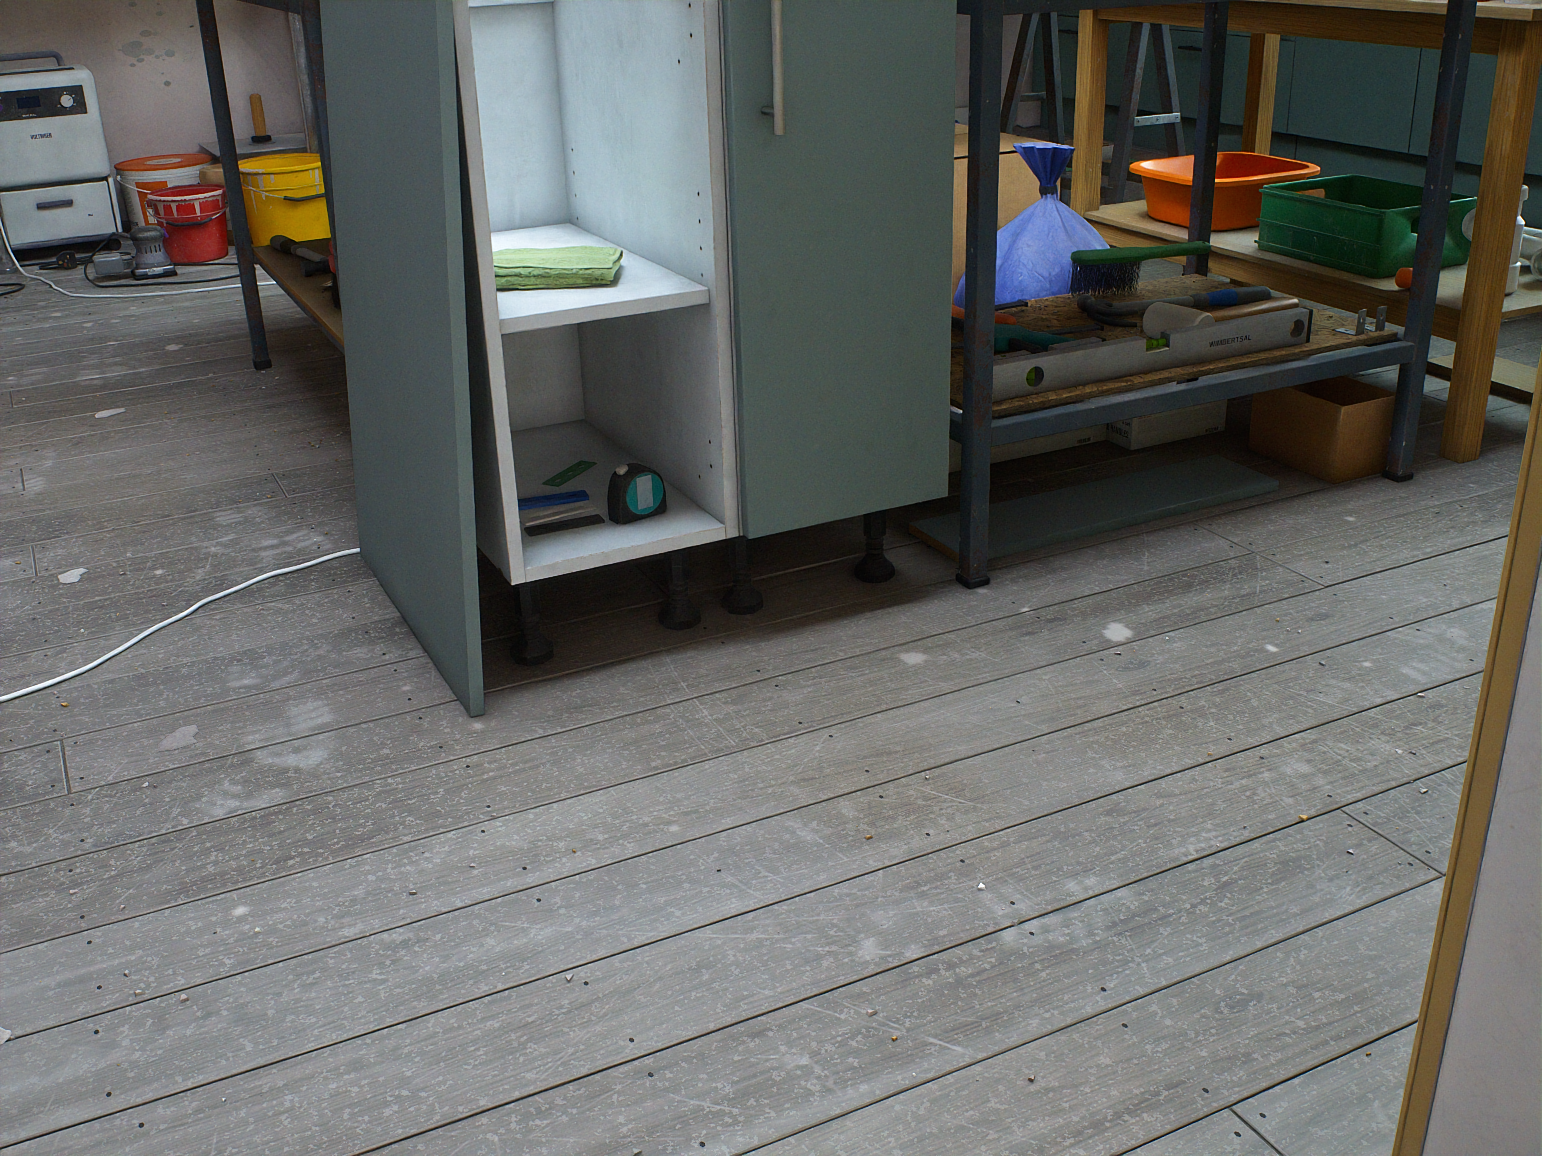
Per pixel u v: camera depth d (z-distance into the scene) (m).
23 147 4.294
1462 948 0.750
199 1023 1.349
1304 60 4.777
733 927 1.455
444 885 1.532
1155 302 2.519
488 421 1.767
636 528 1.933
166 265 4.167
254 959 1.431
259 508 2.516
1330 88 4.708
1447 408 2.533
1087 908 1.464
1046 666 1.923
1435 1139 0.790
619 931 1.455
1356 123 4.647
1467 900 0.741
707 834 1.604
